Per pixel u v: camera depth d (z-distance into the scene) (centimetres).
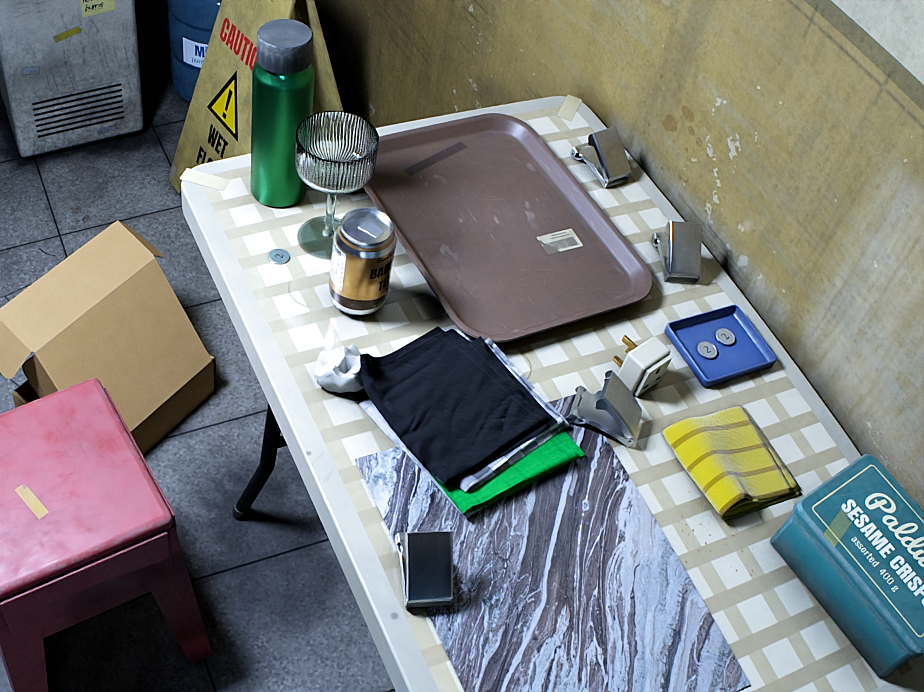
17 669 143.1
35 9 202.6
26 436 140.1
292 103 109.0
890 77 85.3
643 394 107.0
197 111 213.3
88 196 229.1
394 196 123.3
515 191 124.2
